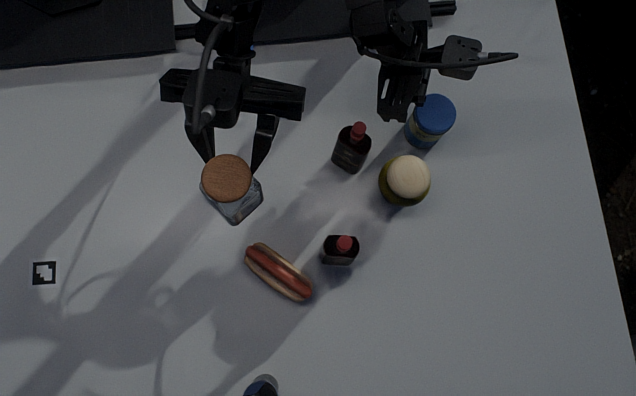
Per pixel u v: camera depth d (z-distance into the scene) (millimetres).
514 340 870
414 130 875
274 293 872
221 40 507
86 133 915
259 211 898
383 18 627
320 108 938
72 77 934
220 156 589
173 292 867
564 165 932
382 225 900
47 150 907
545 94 957
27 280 863
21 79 930
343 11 947
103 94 930
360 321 868
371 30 643
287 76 948
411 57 694
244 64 516
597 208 918
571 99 957
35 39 918
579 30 1916
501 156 931
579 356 868
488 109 948
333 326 865
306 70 951
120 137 916
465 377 856
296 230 894
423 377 854
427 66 617
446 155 928
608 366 867
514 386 856
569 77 965
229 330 858
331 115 936
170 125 923
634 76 1888
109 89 932
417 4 955
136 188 899
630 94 1874
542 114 949
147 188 900
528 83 960
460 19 981
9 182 894
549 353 868
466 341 867
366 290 878
